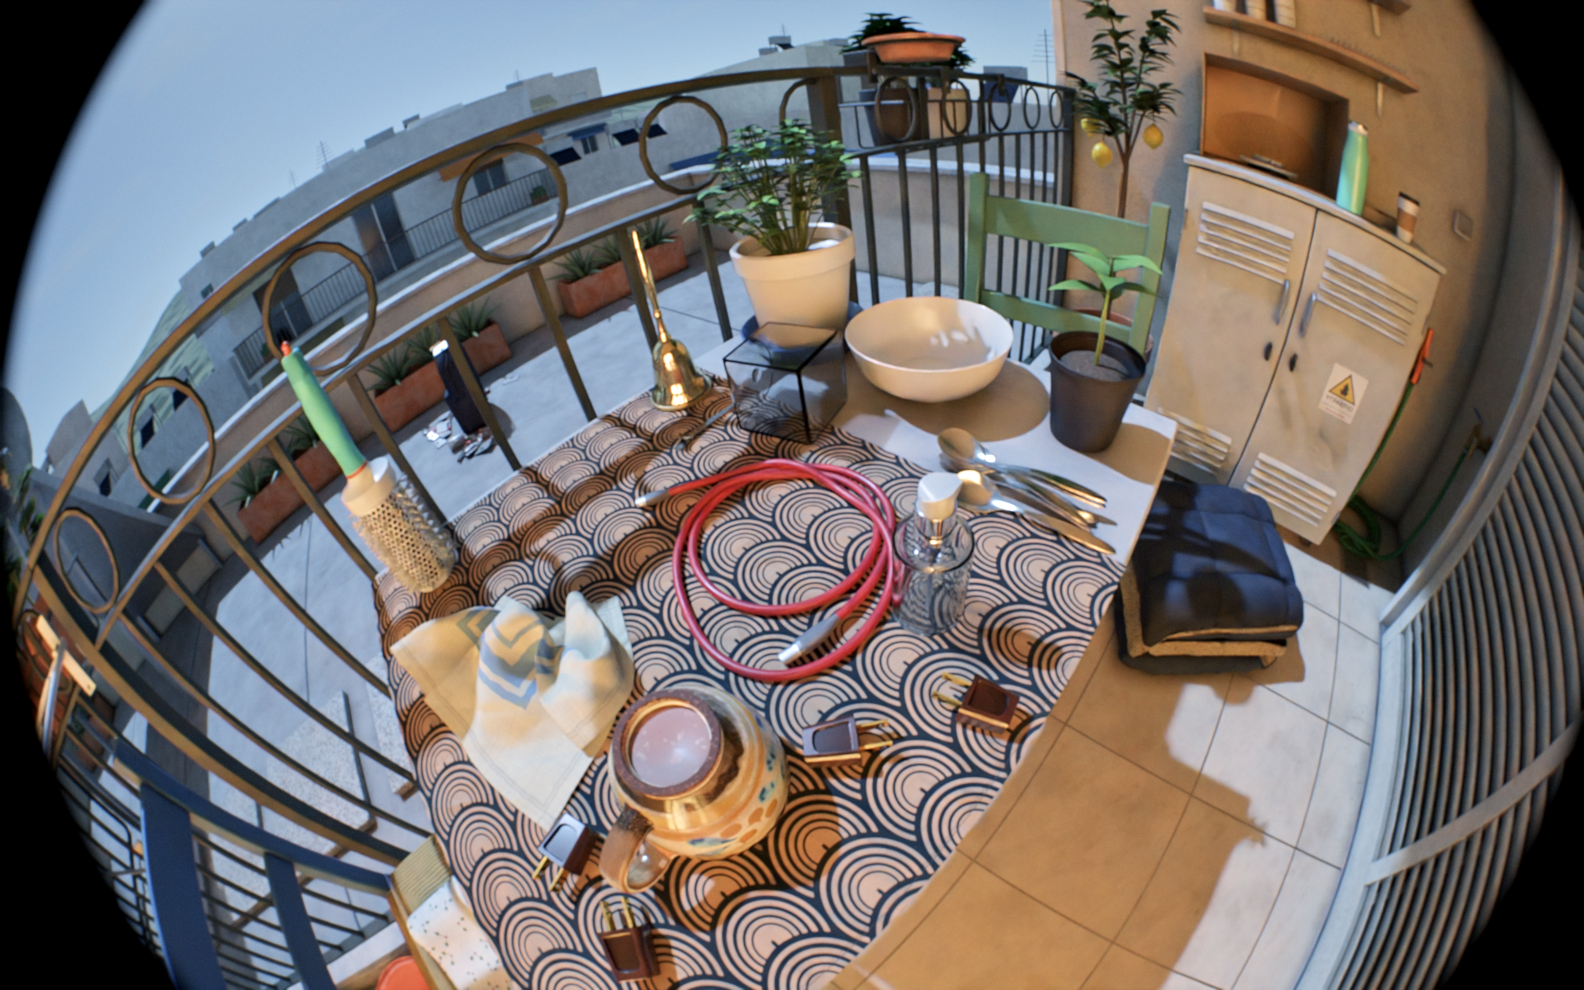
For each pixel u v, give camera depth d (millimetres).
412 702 276
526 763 244
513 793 229
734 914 180
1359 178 463
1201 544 826
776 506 391
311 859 244
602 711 261
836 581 330
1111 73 844
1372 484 959
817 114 600
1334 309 654
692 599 333
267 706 935
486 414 454
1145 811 663
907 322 535
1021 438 416
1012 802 752
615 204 3015
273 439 278
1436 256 476
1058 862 643
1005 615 291
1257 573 748
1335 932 236
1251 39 618
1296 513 944
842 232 538
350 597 1329
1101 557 309
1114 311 1515
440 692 257
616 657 297
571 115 371
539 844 192
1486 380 401
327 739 860
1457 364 530
